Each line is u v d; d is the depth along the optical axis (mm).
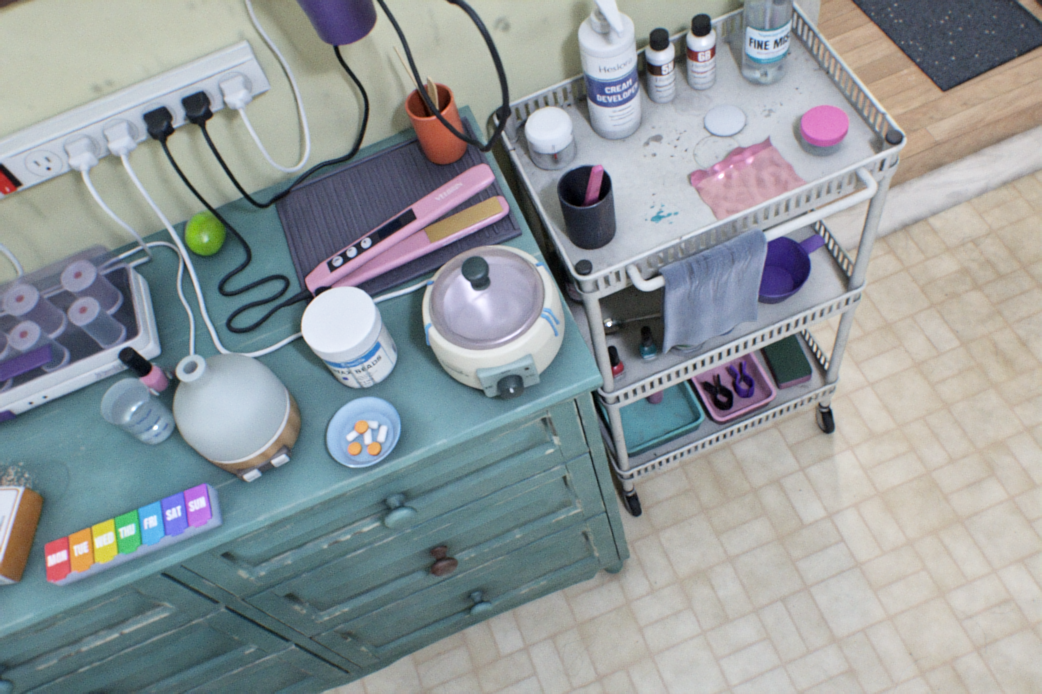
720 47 1272
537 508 1273
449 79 1186
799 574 1654
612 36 1090
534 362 950
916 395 1777
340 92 1141
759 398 1680
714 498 1748
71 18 945
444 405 1002
